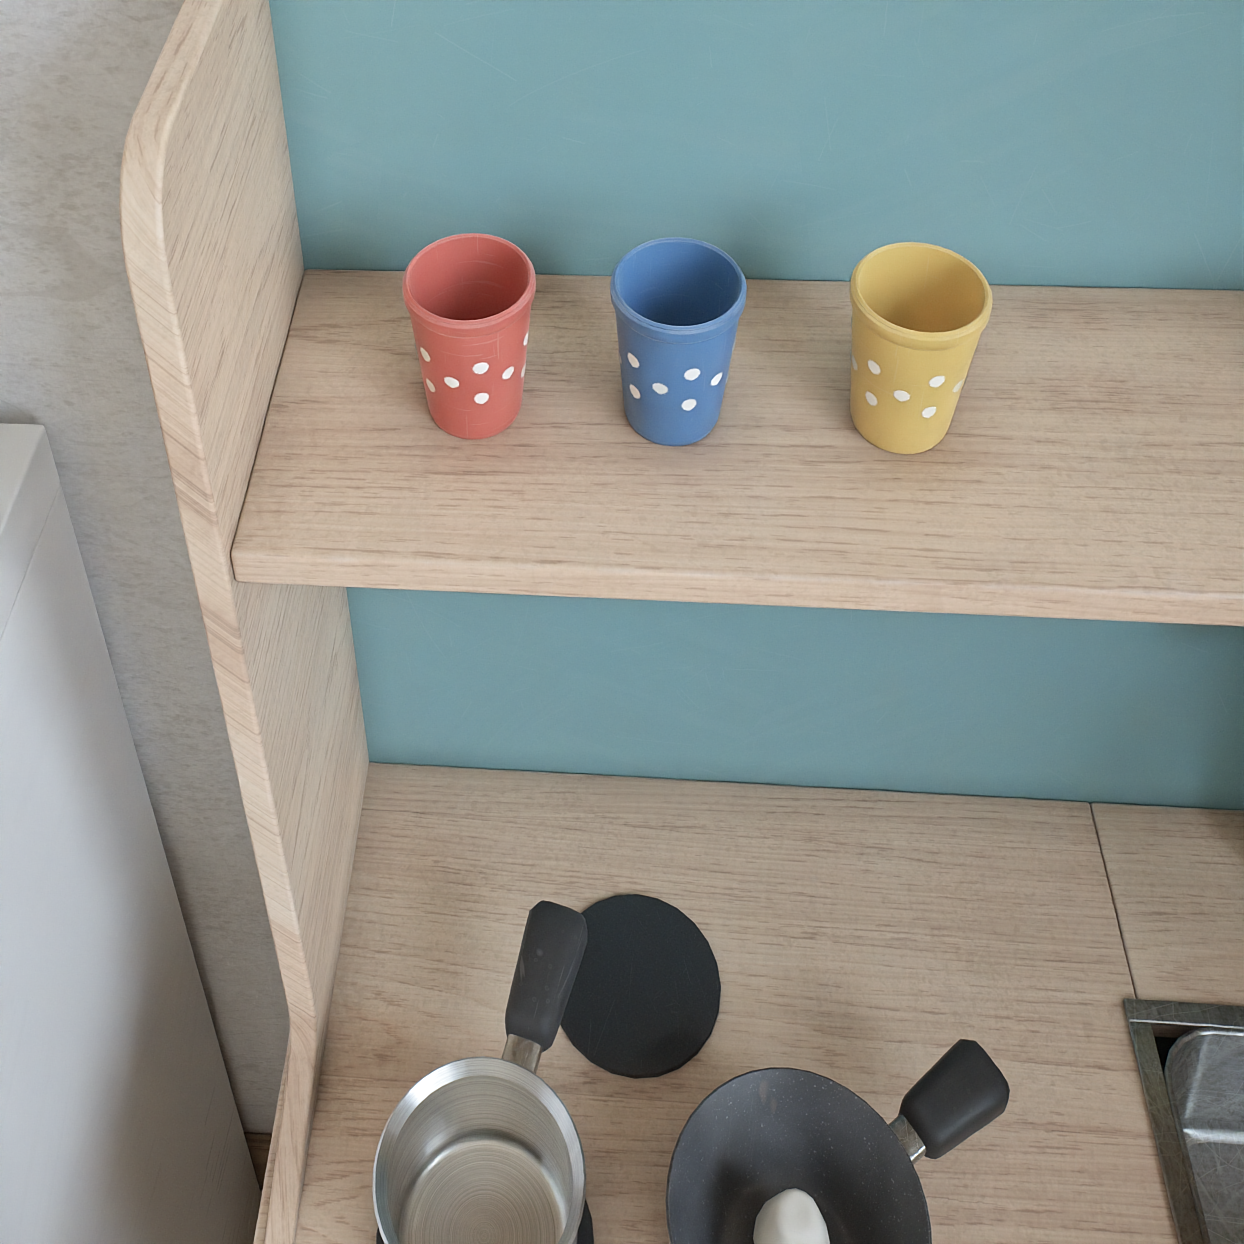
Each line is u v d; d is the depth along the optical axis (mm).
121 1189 869
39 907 733
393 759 848
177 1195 985
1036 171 583
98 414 743
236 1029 1106
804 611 744
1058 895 774
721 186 600
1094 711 768
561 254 627
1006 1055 717
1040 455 545
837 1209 661
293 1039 714
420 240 630
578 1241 664
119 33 612
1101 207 590
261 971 1052
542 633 772
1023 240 602
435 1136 677
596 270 631
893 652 756
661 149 592
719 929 769
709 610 750
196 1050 1024
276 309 594
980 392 570
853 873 788
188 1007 1001
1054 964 748
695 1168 648
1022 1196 672
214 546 519
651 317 567
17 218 674
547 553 522
